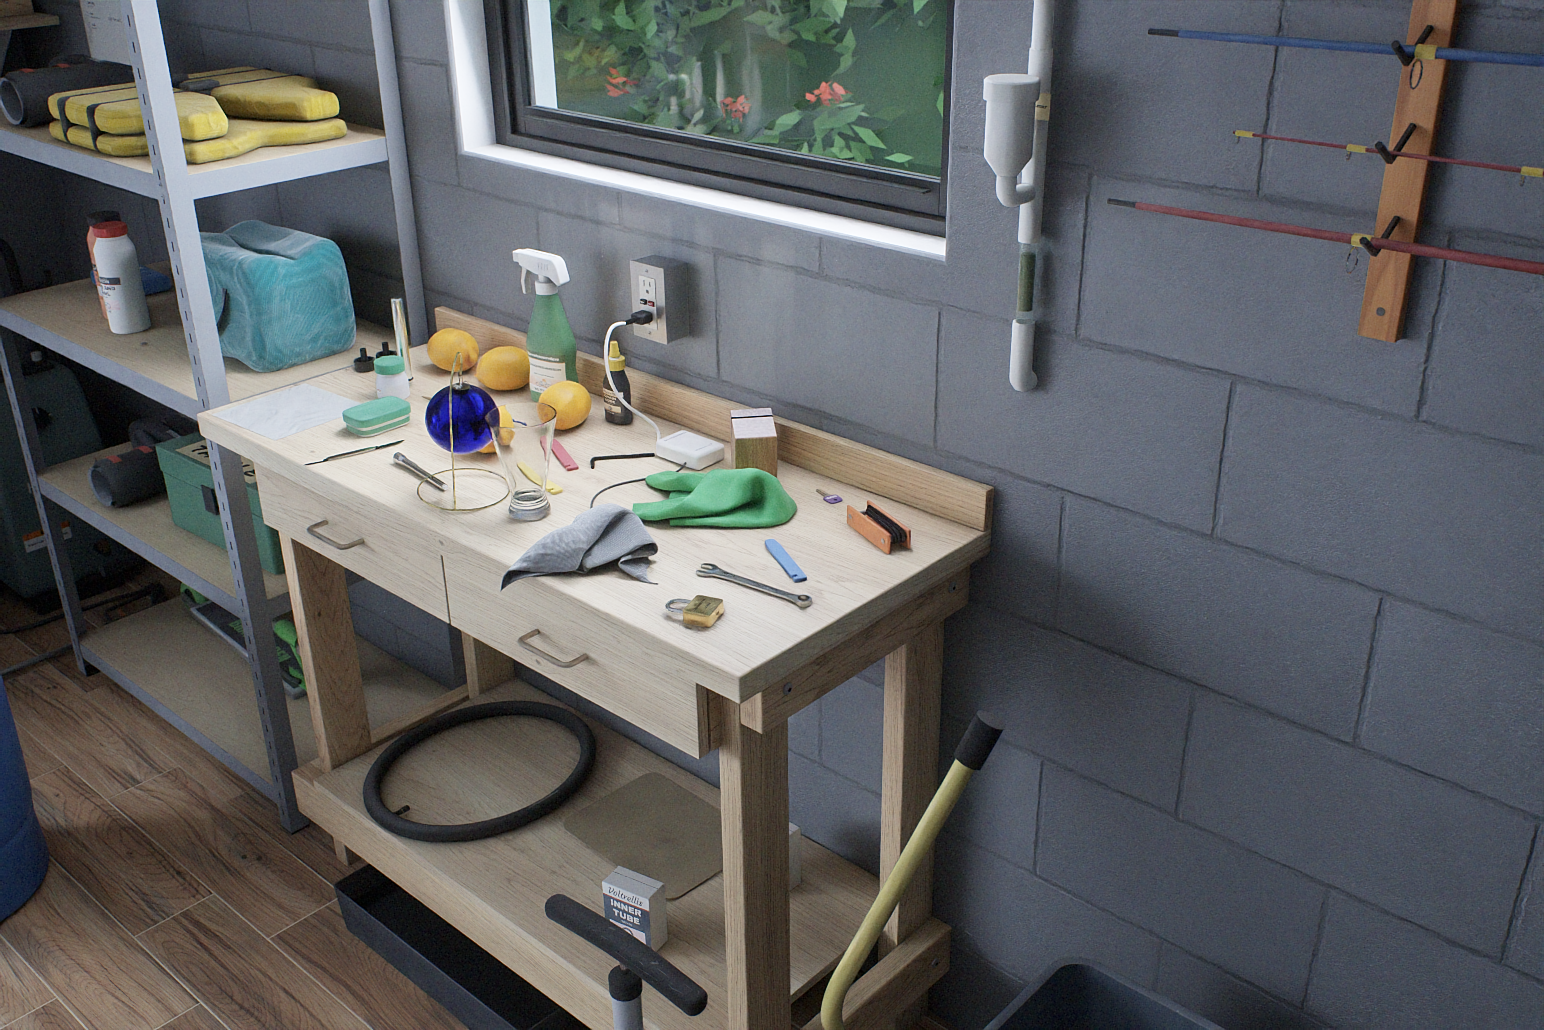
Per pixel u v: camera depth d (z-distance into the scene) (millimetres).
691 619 1732
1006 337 1841
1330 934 1810
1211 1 1522
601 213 2283
